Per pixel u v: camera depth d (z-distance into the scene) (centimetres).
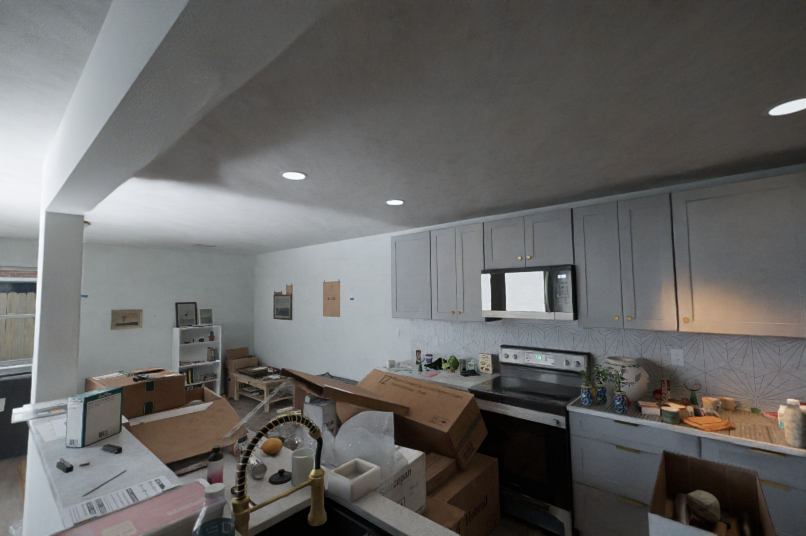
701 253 228.7
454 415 251.5
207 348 602.3
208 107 87.8
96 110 104.1
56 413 166.7
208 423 194.9
